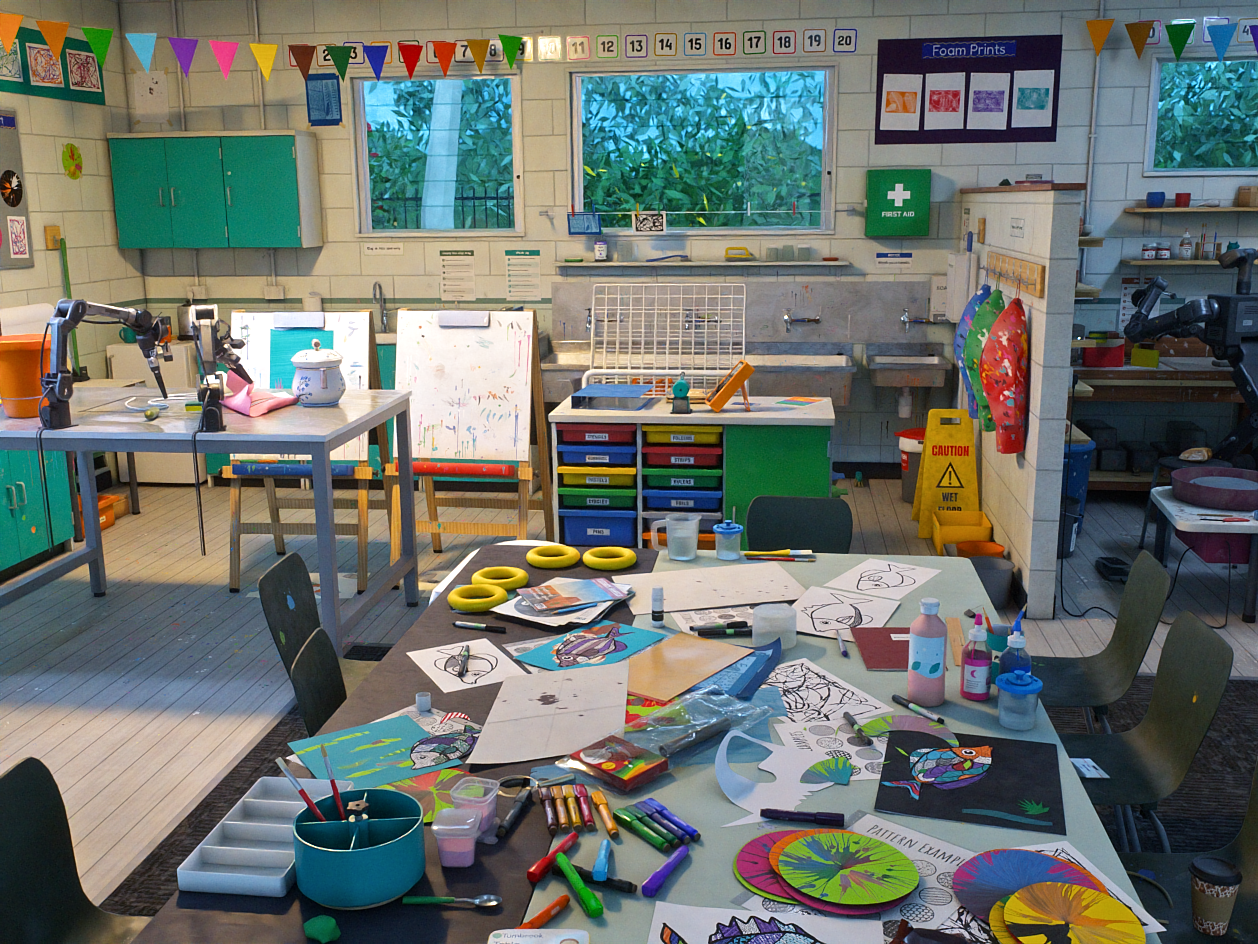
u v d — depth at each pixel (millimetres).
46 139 6545
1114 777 2679
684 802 2048
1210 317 5817
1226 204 6657
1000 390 4838
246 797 2020
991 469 5679
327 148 7238
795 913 1724
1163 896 2225
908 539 5941
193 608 5035
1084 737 2864
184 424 4166
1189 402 6906
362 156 7266
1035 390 4710
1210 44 6497
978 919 1707
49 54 6553
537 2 6902
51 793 2109
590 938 1673
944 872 1825
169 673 4339
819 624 2872
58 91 6640
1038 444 4656
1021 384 4819
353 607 4338
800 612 2944
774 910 1732
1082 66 6602
